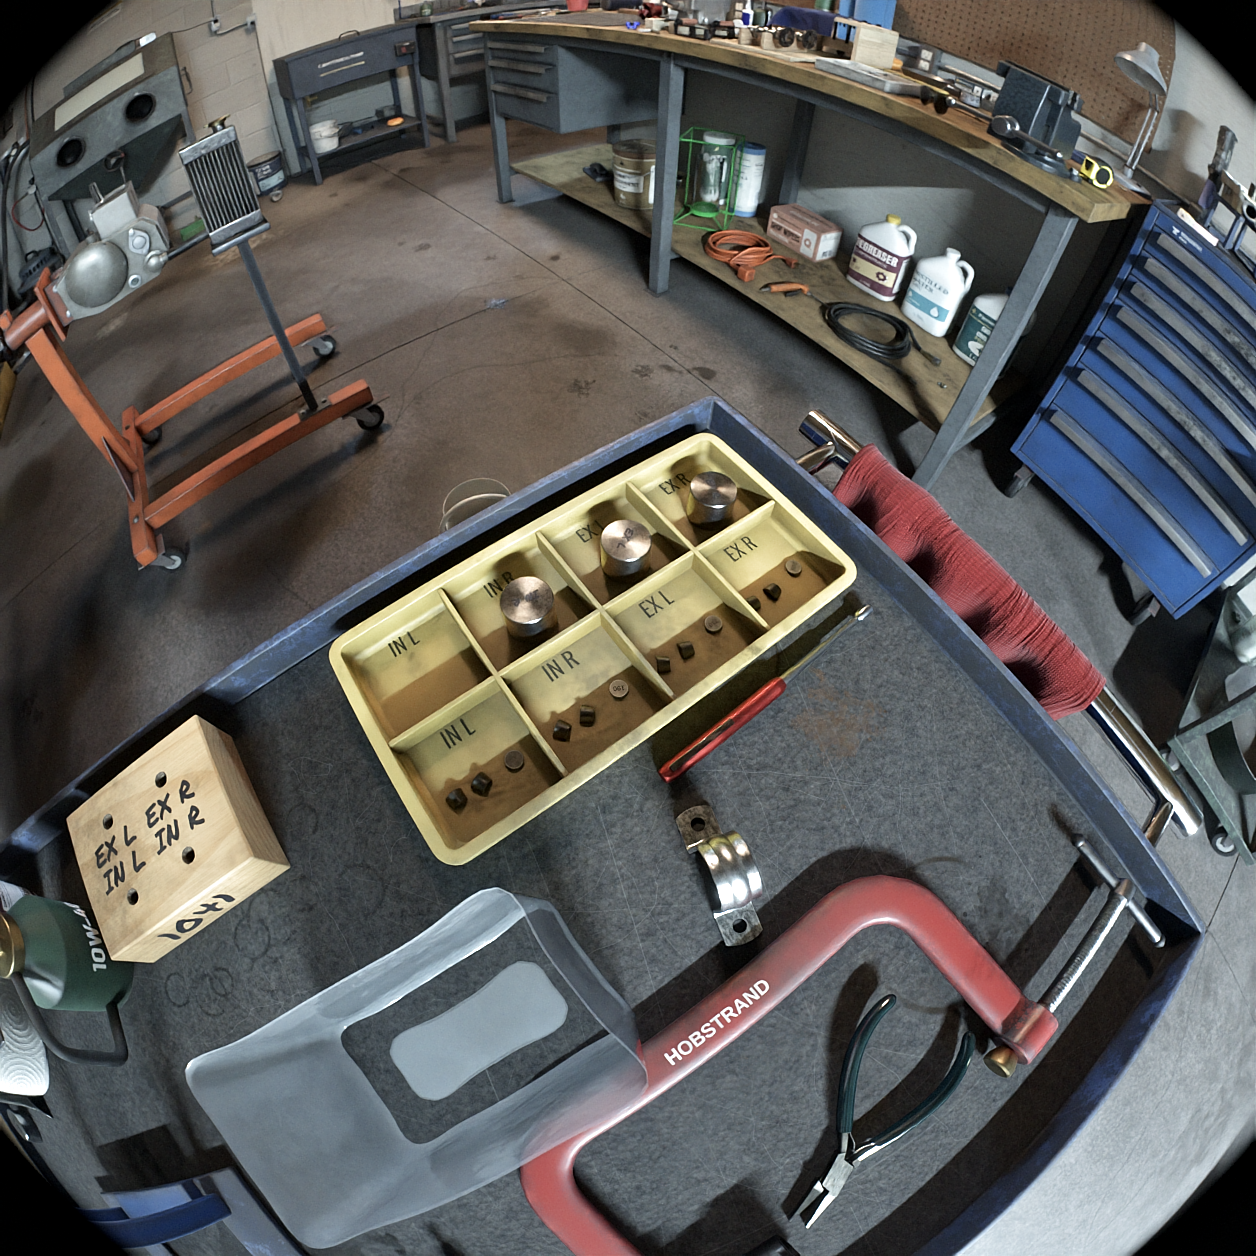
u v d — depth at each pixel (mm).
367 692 303
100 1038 191
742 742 302
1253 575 1083
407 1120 203
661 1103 215
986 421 1388
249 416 1558
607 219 2173
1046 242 780
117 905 205
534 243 2051
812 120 1538
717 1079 221
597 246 2039
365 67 2130
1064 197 668
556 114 1628
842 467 391
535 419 1533
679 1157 201
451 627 325
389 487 1411
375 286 1909
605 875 268
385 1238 165
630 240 2071
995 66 945
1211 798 899
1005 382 1462
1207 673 1068
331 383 1621
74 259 698
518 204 2262
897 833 279
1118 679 1200
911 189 1492
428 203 2307
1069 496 1260
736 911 258
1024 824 279
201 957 230
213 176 739
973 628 356
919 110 768
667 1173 197
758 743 302
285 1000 226
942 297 1432
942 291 1419
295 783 282
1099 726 299
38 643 1157
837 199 1746
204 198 764
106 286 801
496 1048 225
